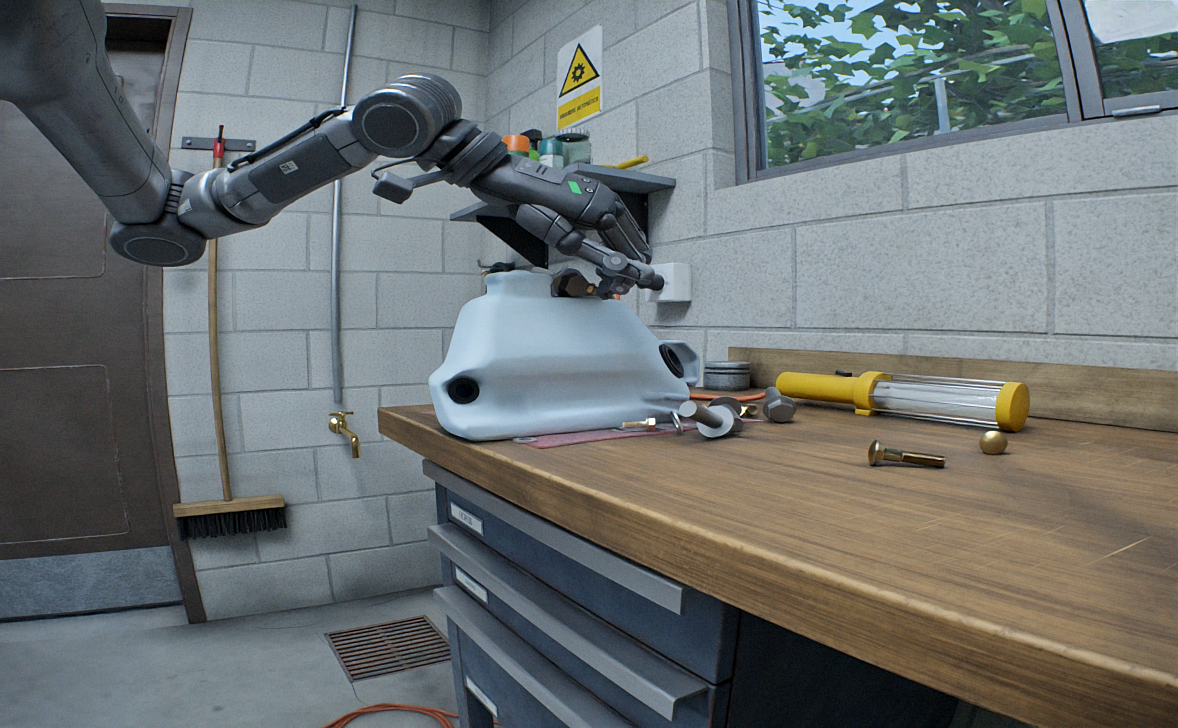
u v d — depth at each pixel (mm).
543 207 500
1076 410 618
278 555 1681
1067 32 606
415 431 645
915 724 594
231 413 1580
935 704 614
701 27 1064
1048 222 635
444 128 481
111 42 1347
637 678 403
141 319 1547
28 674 1122
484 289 1922
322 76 1577
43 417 1417
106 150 416
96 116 378
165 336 1463
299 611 1701
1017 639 171
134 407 1561
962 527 285
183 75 1369
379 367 1798
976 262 721
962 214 727
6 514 1365
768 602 263
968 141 749
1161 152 508
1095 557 228
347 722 1157
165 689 1189
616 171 1099
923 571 233
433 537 724
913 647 203
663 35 1155
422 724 1178
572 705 498
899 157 789
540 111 1580
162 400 1469
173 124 1385
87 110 365
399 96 433
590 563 440
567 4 1435
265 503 1592
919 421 646
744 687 399
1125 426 571
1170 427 529
